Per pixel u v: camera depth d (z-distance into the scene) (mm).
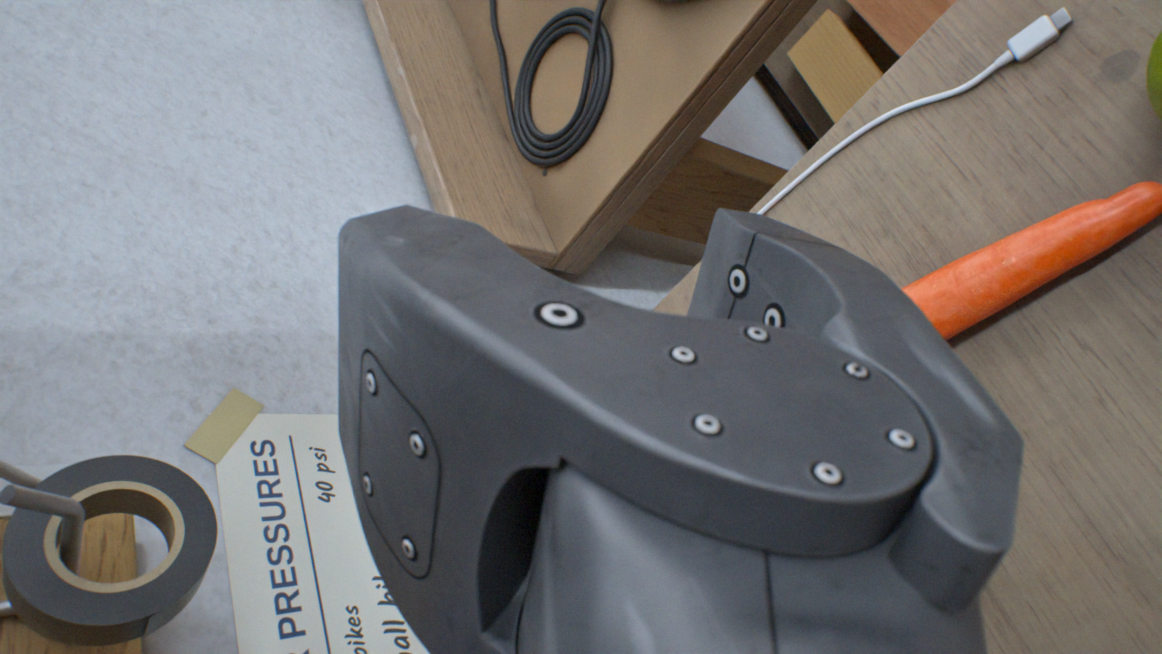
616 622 97
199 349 416
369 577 392
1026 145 357
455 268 134
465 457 126
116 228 433
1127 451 319
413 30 696
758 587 98
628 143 560
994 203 366
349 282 155
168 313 419
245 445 397
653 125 542
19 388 352
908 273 394
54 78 473
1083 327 334
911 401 122
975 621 105
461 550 137
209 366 414
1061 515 335
